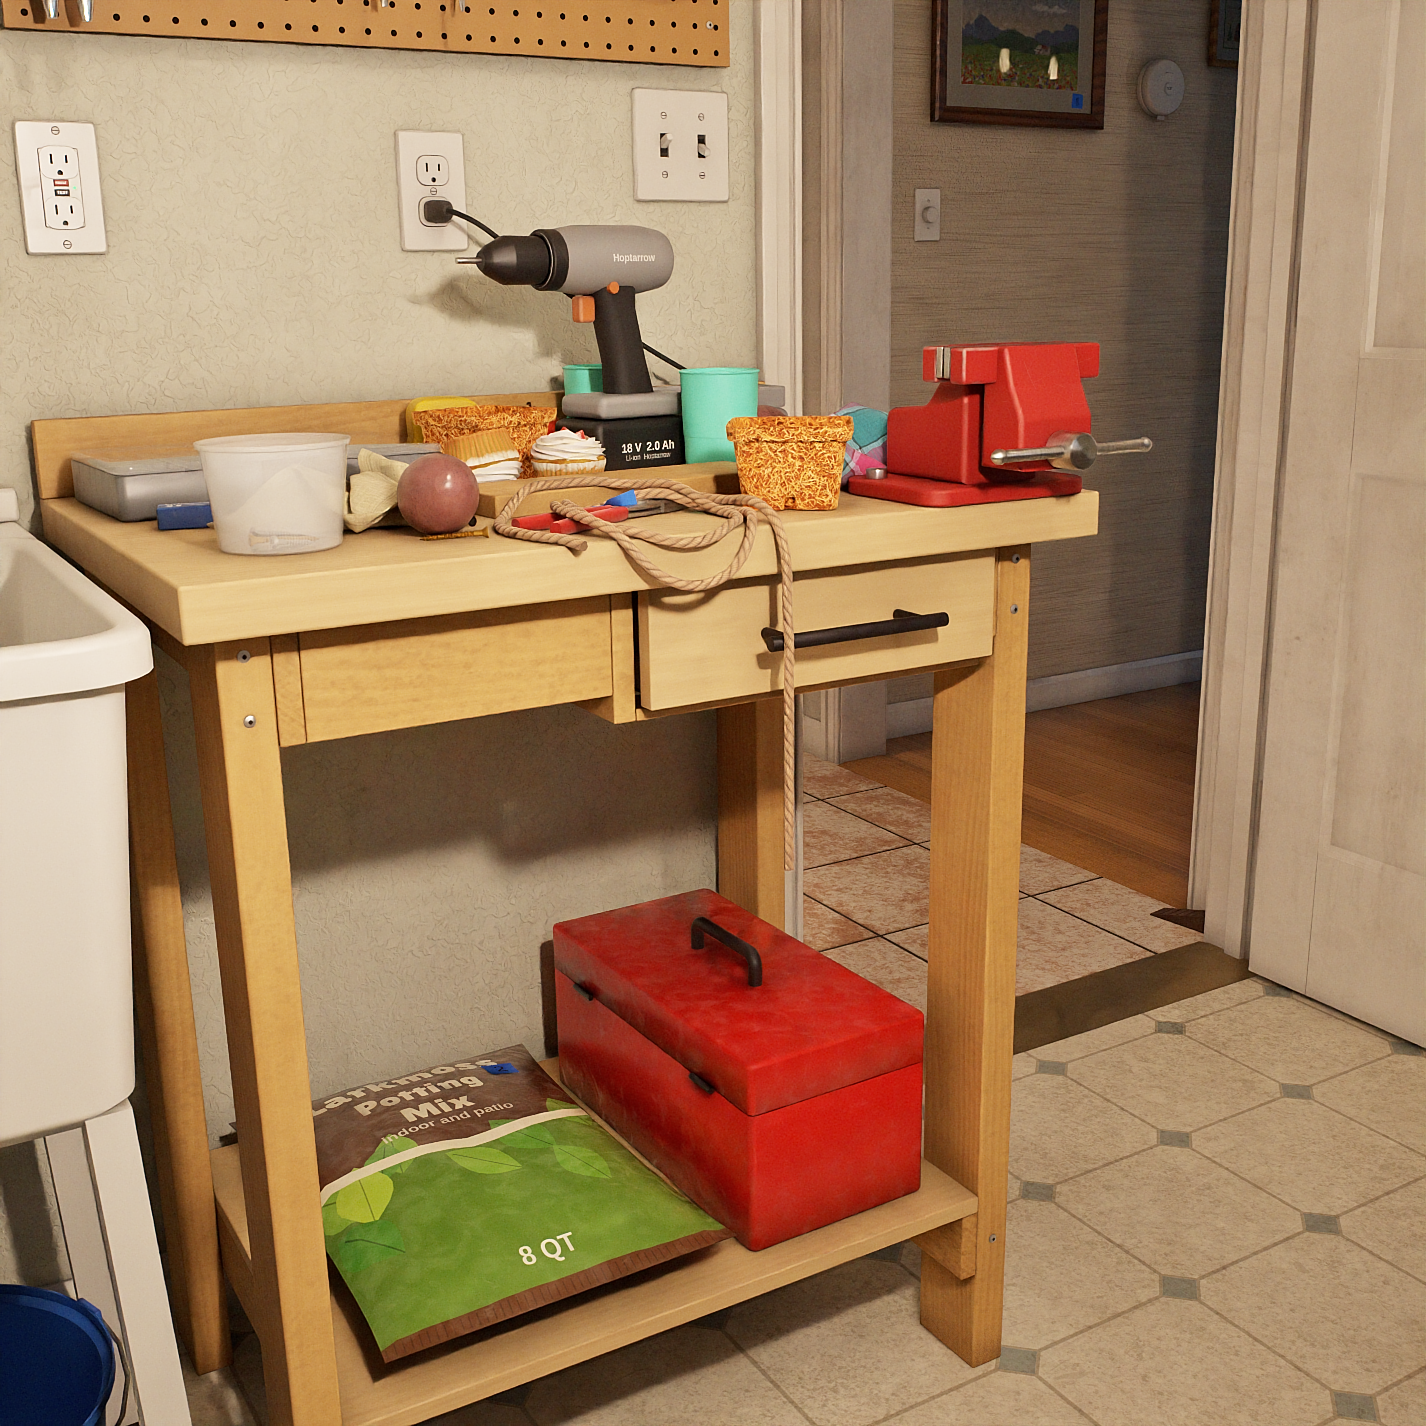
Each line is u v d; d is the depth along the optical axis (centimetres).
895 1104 152.0
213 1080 167.2
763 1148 144.4
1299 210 225.8
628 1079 163.4
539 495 127.1
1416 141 204.3
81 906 99.2
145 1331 109.4
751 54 173.3
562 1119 156.2
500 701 117.8
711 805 191.9
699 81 170.9
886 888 289.3
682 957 165.0
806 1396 157.1
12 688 91.9
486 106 159.7
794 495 127.2
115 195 144.1
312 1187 118.5
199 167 147.2
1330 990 236.2
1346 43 210.5
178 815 159.3
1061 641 406.7
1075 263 382.6
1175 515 417.8
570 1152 149.8
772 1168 145.5
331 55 151.0
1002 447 126.2
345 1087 175.2
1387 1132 203.5
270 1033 114.1
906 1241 182.5
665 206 172.0
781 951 166.1
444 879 175.9
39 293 142.7
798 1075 144.8
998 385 125.5
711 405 147.0
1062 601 403.9
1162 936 266.0
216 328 151.1
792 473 126.5
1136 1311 169.1
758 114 174.3
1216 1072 220.0
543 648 118.6
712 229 175.5
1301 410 225.6
